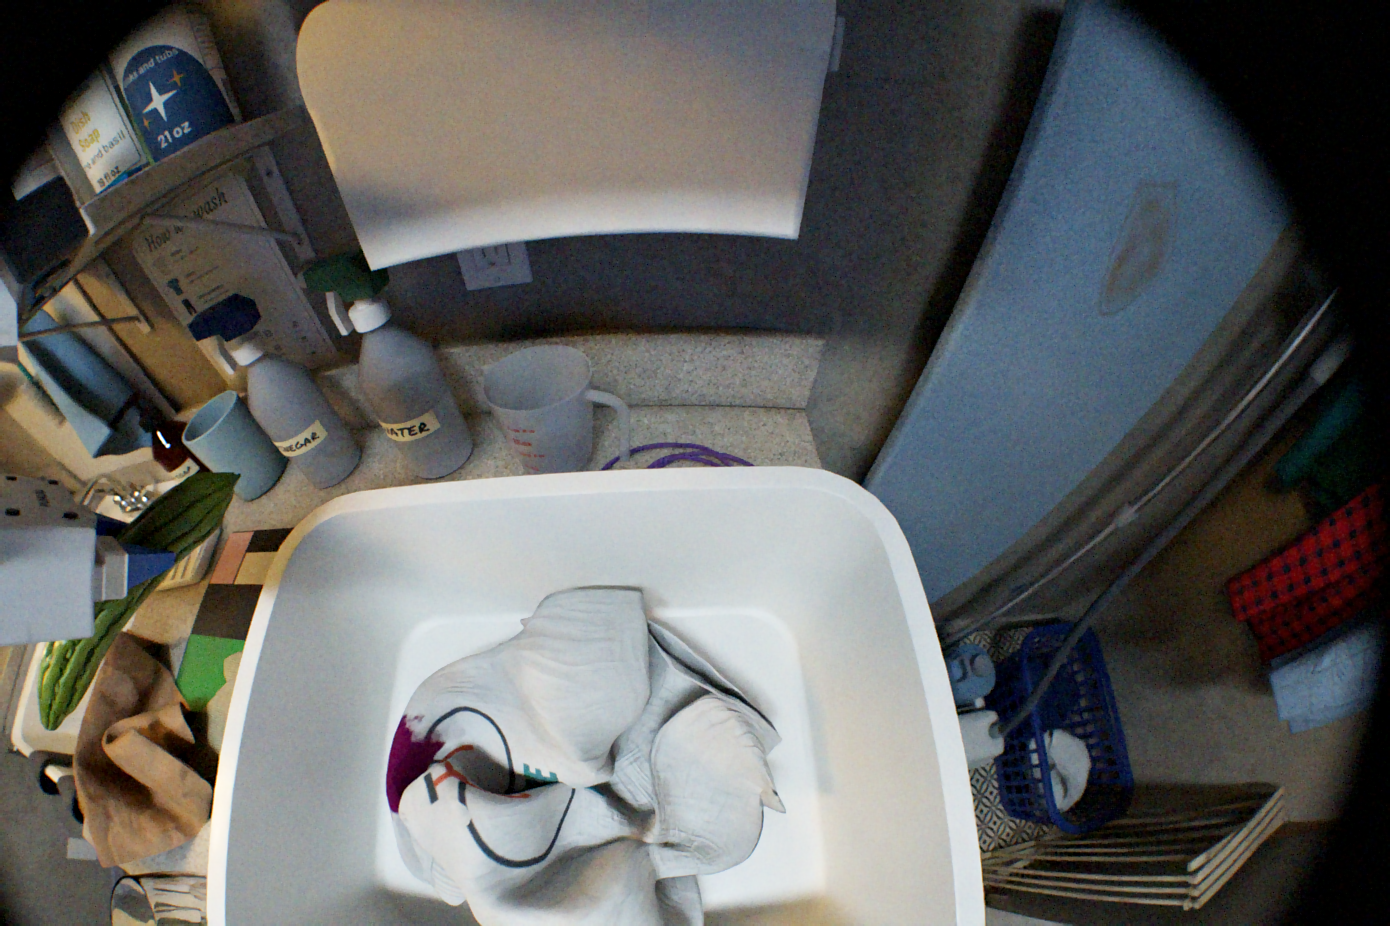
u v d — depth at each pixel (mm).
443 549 294
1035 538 779
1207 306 190
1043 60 128
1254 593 287
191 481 147
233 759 173
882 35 159
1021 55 133
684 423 486
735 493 261
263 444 433
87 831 221
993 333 300
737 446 468
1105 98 99
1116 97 94
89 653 113
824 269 357
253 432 414
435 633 362
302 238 287
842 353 445
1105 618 986
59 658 97
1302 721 201
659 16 110
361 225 193
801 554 303
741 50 124
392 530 275
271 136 172
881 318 398
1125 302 230
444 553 298
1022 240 219
